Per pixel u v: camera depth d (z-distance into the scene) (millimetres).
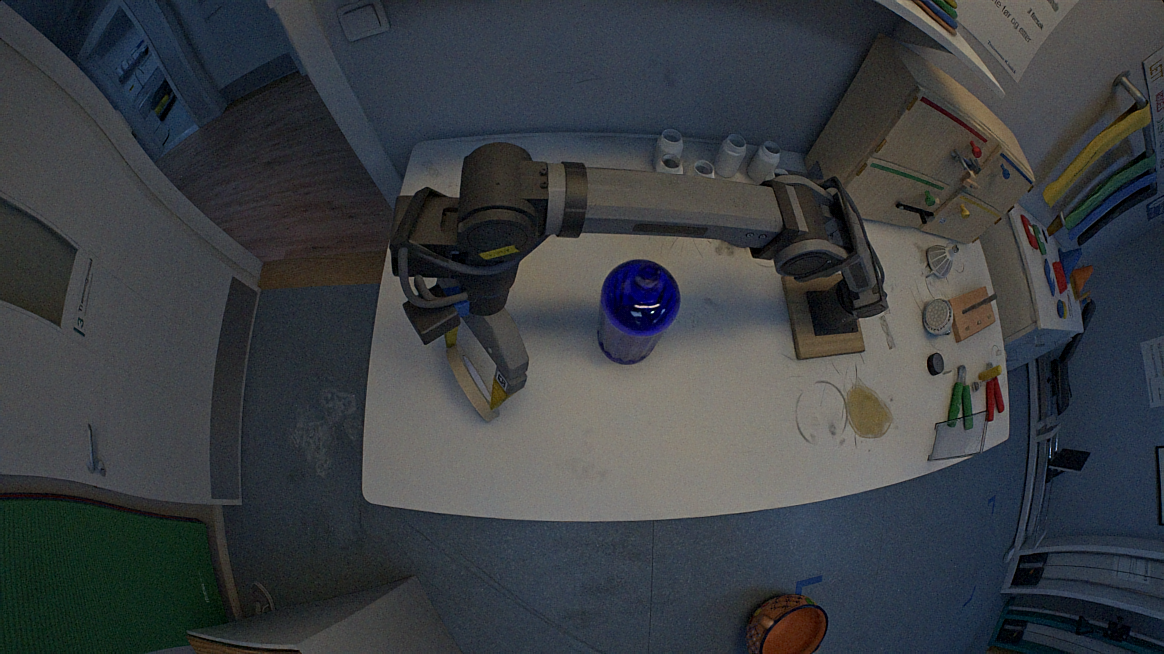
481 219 271
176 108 2252
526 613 1178
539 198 282
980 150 377
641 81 655
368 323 1461
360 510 1265
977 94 399
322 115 1808
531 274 689
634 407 629
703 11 488
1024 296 620
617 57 602
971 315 652
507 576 1217
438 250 325
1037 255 593
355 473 1303
